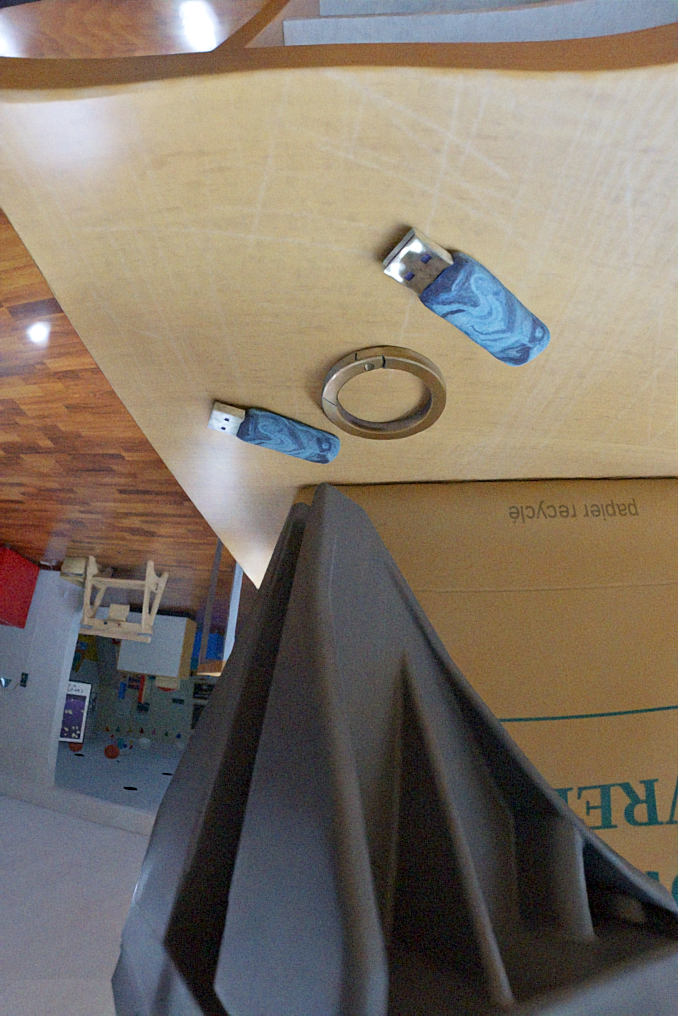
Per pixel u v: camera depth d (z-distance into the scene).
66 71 0.062
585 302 0.093
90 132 0.060
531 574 0.158
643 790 0.113
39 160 0.064
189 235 0.084
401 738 0.058
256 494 0.207
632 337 0.100
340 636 0.061
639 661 0.134
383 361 0.114
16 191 0.069
